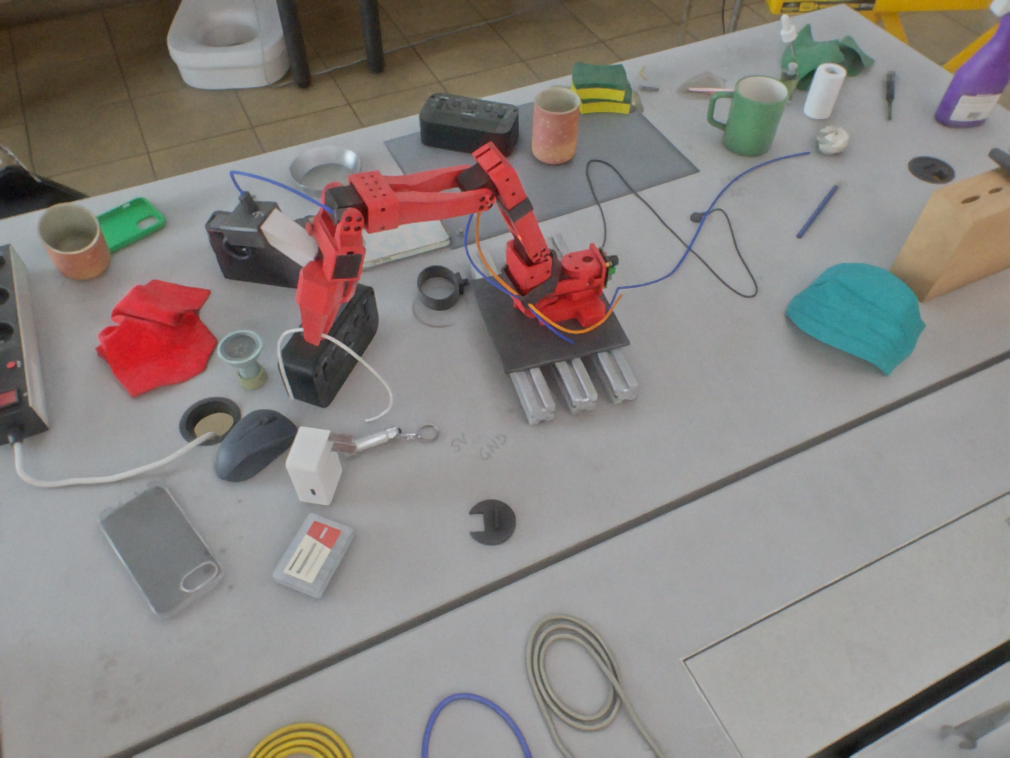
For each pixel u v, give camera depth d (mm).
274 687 725
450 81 2695
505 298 970
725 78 1360
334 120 2542
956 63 1962
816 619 755
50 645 732
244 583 771
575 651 733
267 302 1012
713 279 1047
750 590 773
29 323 957
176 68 2725
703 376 942
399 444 876
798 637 744
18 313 932
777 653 734
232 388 923
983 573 787
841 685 717
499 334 932
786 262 1070
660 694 709
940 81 1360
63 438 876
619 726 692
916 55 1413
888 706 706
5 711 695
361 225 688
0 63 2728
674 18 2987
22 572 777
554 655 730
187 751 676
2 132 2476
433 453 869
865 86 1348
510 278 904
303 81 2625
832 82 1229
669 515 824
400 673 719
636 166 1198
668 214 1131
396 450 871
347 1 3042
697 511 827
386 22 2944
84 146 2437
